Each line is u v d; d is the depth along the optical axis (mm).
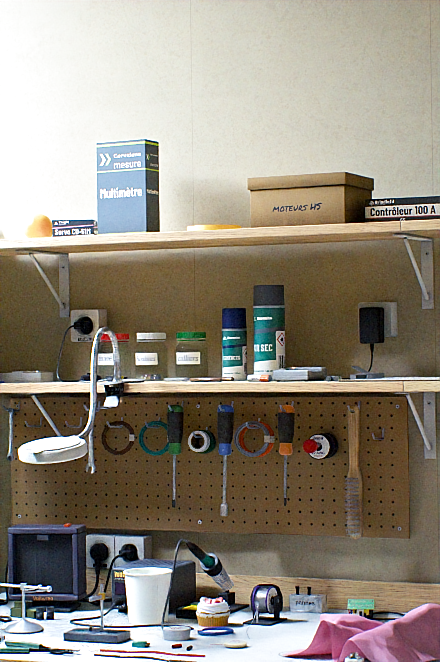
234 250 3496
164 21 3564
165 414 3522
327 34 3412
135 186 3412
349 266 3392
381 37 3365
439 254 3315
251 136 3481
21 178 3707
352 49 3390
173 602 3358
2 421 3725
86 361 3639
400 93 3348
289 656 2872
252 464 3441
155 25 3572
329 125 3410
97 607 3446
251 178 3252
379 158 3366
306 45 3431
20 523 3666
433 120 3320
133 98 3594
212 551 3515
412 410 3208
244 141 3487
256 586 3366
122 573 3364
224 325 3393
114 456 3571
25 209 3703
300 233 3168
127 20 3600
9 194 3719
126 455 3560
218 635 3091
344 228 3132
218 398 3472
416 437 3333
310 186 3202
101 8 3626
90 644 3017
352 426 3304
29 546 3419
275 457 3420
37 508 3648
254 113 3478
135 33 3592
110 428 3576
